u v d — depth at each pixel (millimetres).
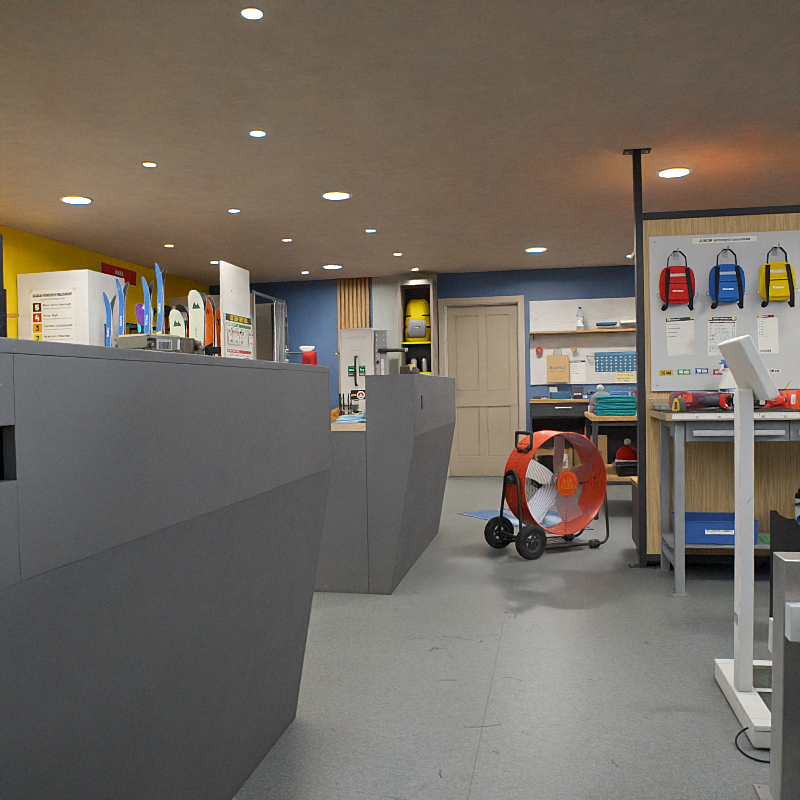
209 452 1435
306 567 2144
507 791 1835
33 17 2463
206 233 6013
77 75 2942
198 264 7464
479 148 3999
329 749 2075
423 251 7011
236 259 7233
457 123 3611
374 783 1887
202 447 1406
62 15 2459
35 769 995
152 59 2825
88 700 1104
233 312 5485
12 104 3211
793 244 3869
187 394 1350
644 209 5441
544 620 3206
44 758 1012
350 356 6906
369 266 7813
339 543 3705
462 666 2692
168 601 1317
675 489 3532
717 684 2460
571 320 8093
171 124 3533
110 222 5532
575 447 4843
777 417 3381
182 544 1338
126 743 1241
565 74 3046
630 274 7973
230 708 1710
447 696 2428
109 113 3365
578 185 4768
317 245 6622
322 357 8702
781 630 1695
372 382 3650
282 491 1832
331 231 6047
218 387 1478
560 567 4145
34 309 5621
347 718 2275
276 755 2043
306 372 2017
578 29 2652
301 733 2177
